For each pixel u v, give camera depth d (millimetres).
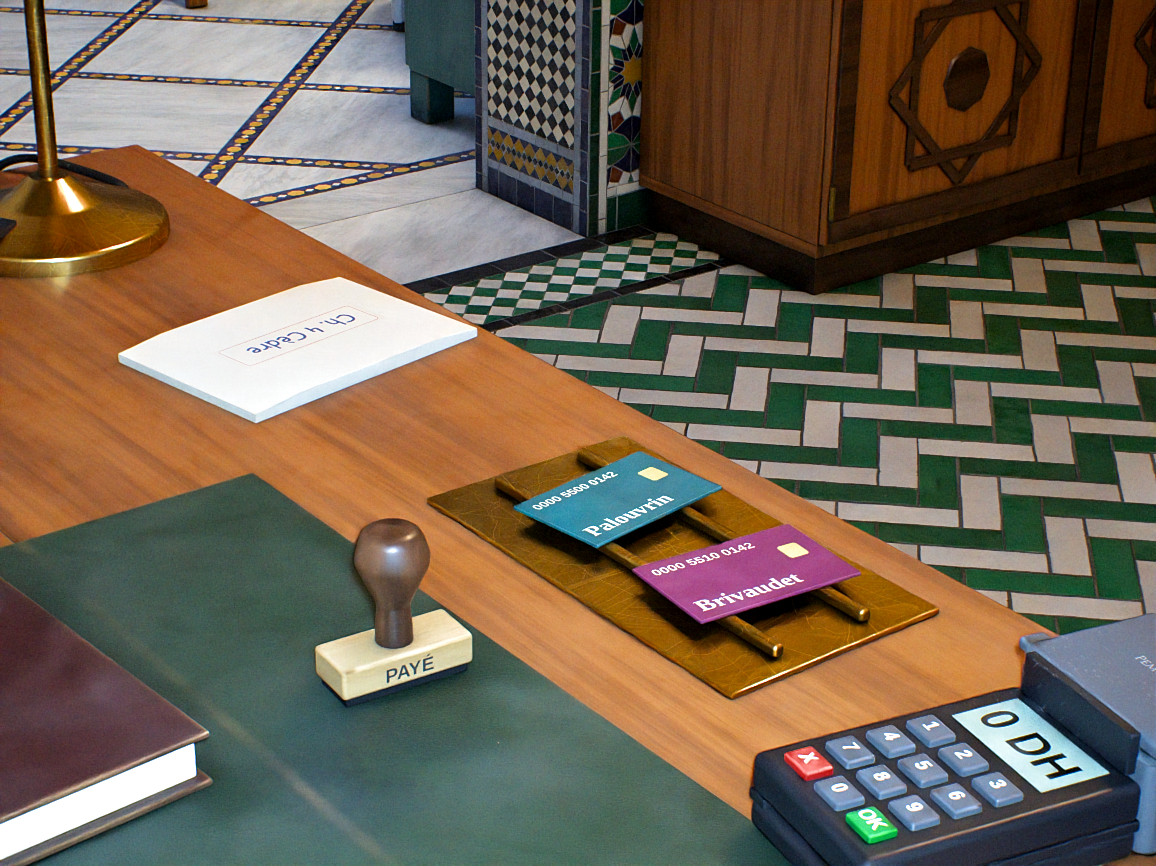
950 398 3054
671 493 1058
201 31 4697
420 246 3557
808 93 3254
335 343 1223
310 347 1217
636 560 1001
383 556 885
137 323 1265
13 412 1155
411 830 826
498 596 988
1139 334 3270
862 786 800
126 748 829
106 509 1058
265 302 1275
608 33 3482
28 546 1021
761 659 937
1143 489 2811
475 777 858
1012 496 2788
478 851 815
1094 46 3527
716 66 3401
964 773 806
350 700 901
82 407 1162
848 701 914
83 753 826
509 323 3273
